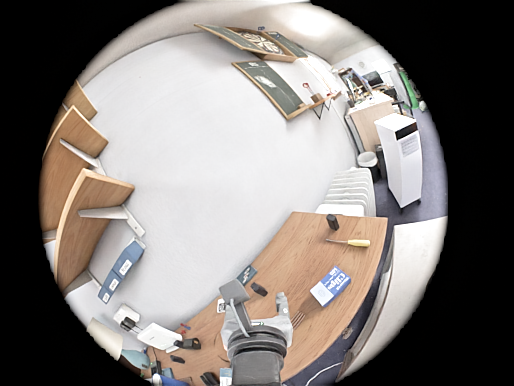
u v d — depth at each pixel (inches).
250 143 18.08
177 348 7.29
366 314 9.90
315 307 6.74
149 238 12.32
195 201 14.93
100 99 6.43
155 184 12.85
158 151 12.87
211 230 15.68
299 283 9.88
